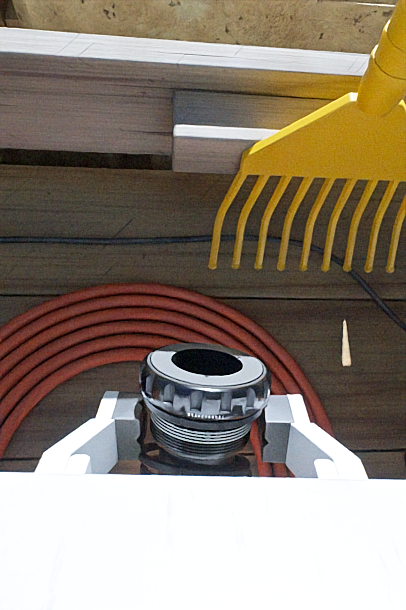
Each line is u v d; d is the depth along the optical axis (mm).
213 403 124
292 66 294
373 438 423
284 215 494
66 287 441
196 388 125
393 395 439
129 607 81
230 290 458
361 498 104
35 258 448
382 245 495
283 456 148
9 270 441
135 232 469
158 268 458
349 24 367
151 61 283
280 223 490
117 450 147
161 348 152
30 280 440
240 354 154
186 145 297
